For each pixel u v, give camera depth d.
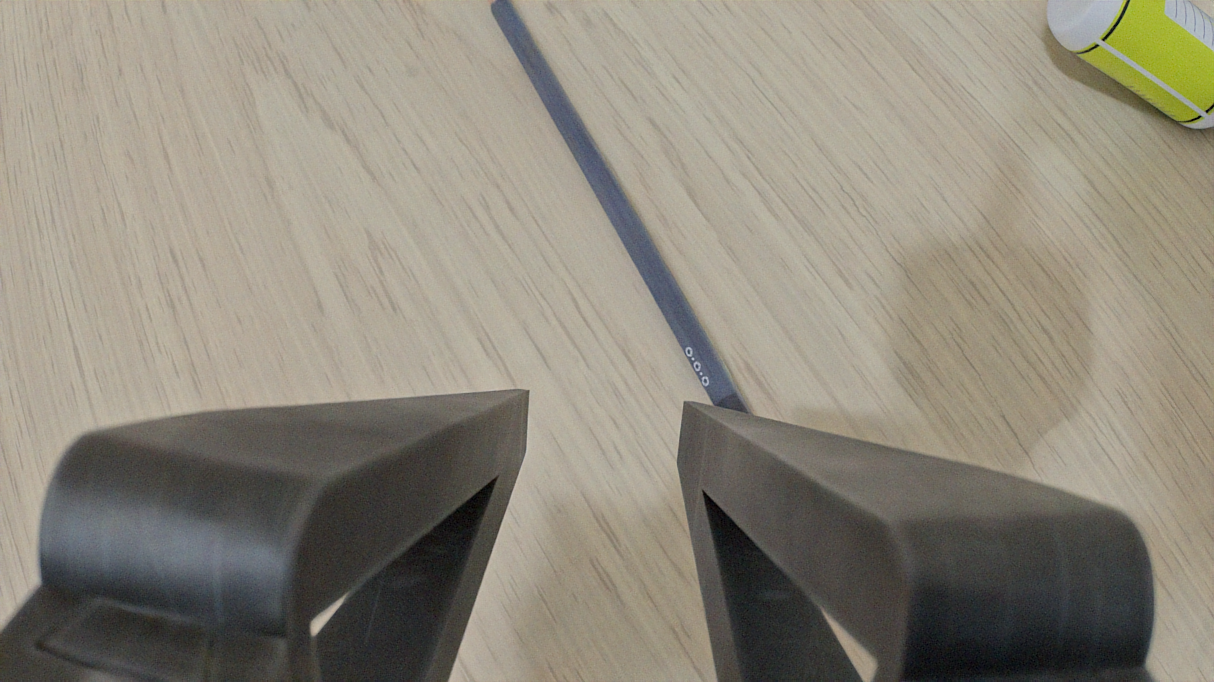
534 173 0.257
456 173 0.257
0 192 0.259
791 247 0.246
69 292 0.242
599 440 0.222
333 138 0.264
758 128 0.263
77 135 0.268
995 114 0.266
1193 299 0.237
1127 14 0.230
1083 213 0.250
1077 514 0.056
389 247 0.247
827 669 0.088
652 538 0.211
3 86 0.281
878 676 0.053
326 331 0.236
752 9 0.285
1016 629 0.050
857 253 0.245
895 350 0.232
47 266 0.246
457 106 0.268
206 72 0.278
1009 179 0.256
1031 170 0.257
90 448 0.053
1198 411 0.222
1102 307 0.237
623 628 0.202
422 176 0.257
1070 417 0.222
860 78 0.272
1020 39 0.281
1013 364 0.229
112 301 0.240
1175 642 0.193
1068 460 0.217
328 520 0.056
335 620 0.089
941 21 0.284
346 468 0.059
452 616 0.093
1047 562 0.052
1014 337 0.233
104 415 0.225
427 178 0.257
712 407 0.119
